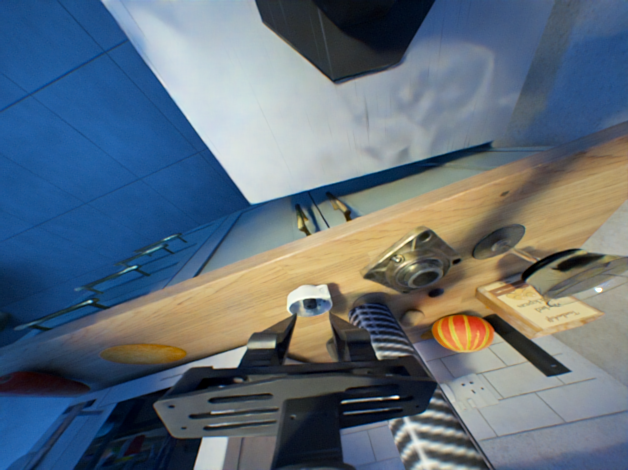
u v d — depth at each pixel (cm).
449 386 48.5
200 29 18.1
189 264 43.2
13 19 46.0
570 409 40.8
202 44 18.8
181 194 83.2
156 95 59.6
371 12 17.9
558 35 24.8
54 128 61.1
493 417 43.7
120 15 16.8
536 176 19.1
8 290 105.3
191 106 22.0
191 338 32.2
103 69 54.0
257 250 37.7
